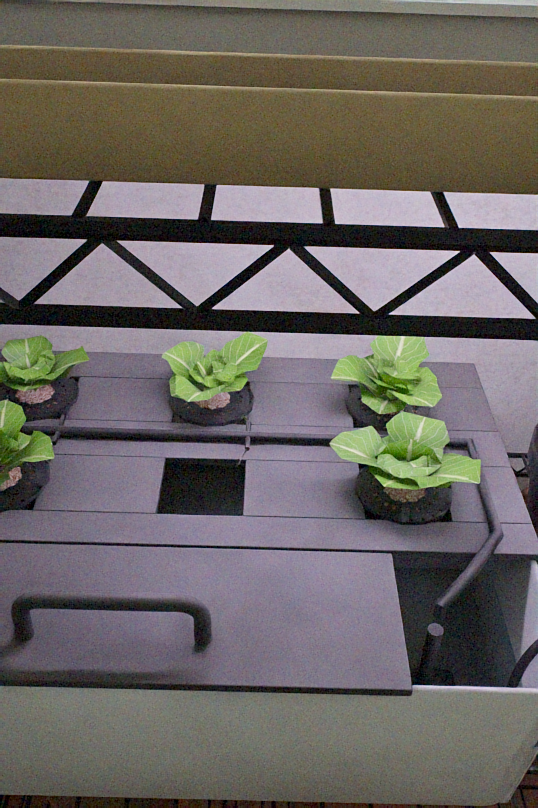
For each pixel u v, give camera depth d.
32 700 0.448
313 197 0.696
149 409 0.628
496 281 0.742
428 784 0.505
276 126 0.211
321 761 0.488
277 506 0.543
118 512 0.535
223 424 0.613
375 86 0.240
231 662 0.441
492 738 0.469
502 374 0.803
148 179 0.220
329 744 0.475
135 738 0.473
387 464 0.531
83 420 0.614
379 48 0.310
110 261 0.734
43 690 0.441
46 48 0.235
